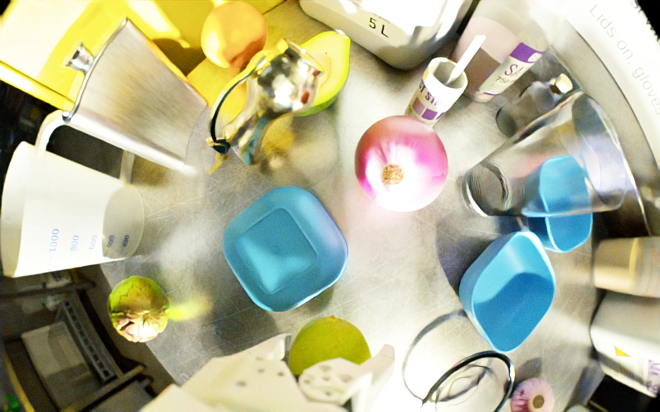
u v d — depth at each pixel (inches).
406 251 7.83
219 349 7.90
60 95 5.33
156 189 8.66
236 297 8.04
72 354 30.70
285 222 6.39
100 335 43.09
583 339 6.56
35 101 49.17
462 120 8.11
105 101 4.09
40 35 2.52
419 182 5.51
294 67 4.81
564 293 7.05
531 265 6.64
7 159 25.19
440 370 7.29
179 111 7.51
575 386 6.18
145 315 6.06
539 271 6.33
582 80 4.75
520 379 6.83
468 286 6.29
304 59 4.69
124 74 4.41
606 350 5.10
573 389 6.18
